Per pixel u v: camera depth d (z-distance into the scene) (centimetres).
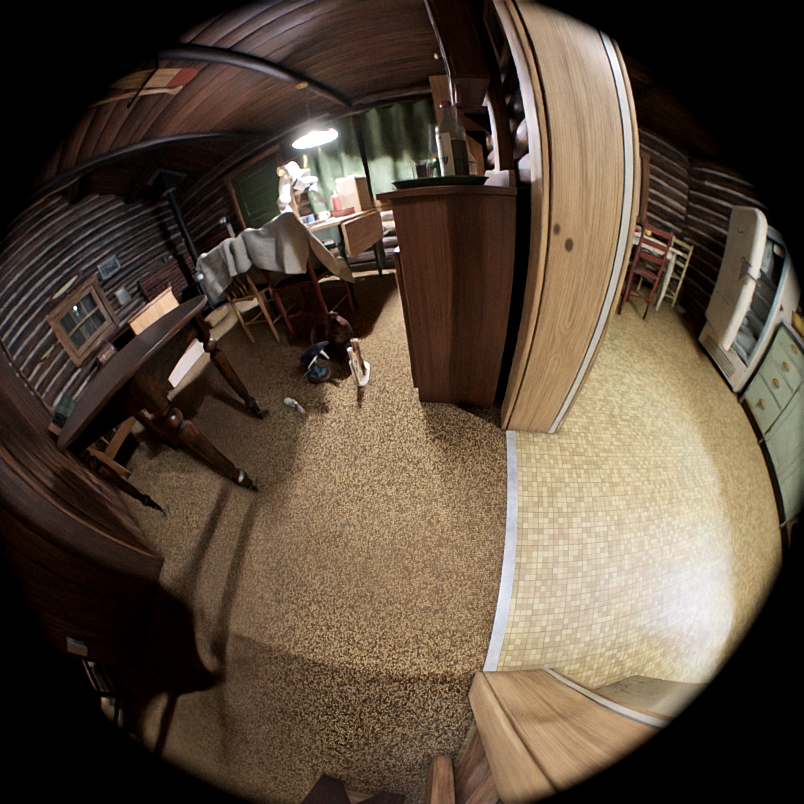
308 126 95.1
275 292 143.2
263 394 136.4
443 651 44.7
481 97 34.6
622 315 138.7
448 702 31.1
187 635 43.5
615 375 99.8
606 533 54.9
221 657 40.3
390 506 81.1
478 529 70.0
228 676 34.6
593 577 46.9
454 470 86.3
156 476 104.5
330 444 103.7
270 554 72.5
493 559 62.1
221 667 36.9
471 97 35.8
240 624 52.2
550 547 59.3
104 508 57.5
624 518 55.3
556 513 66.3
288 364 153.0
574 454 78.8
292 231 101.0
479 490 79.2
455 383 97.9
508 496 75.0
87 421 29.1
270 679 37.6
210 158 154.6
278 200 165.4
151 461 114.2
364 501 83.9
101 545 36.5
